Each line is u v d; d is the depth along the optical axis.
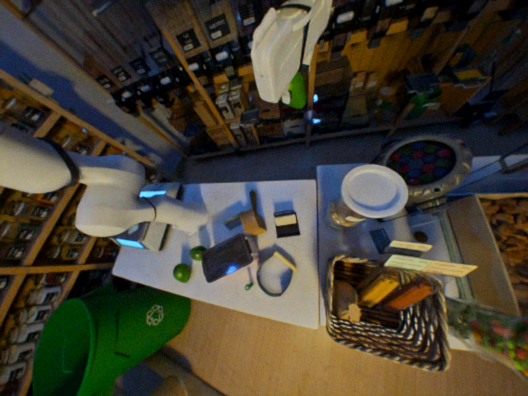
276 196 0.602
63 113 0.834
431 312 0.284
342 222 0.403
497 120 1.121
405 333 0.333
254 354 1.069
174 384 0.933
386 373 0.843
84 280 1.214
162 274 0.615
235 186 0.680
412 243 0.238
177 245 0.648
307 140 1.495
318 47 0.786
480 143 1.158
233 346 1.125
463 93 1.019
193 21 0.687
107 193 0.320
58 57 0.930
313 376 0.933
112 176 0.330
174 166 1.990
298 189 0.586
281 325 1.094
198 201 0.709
